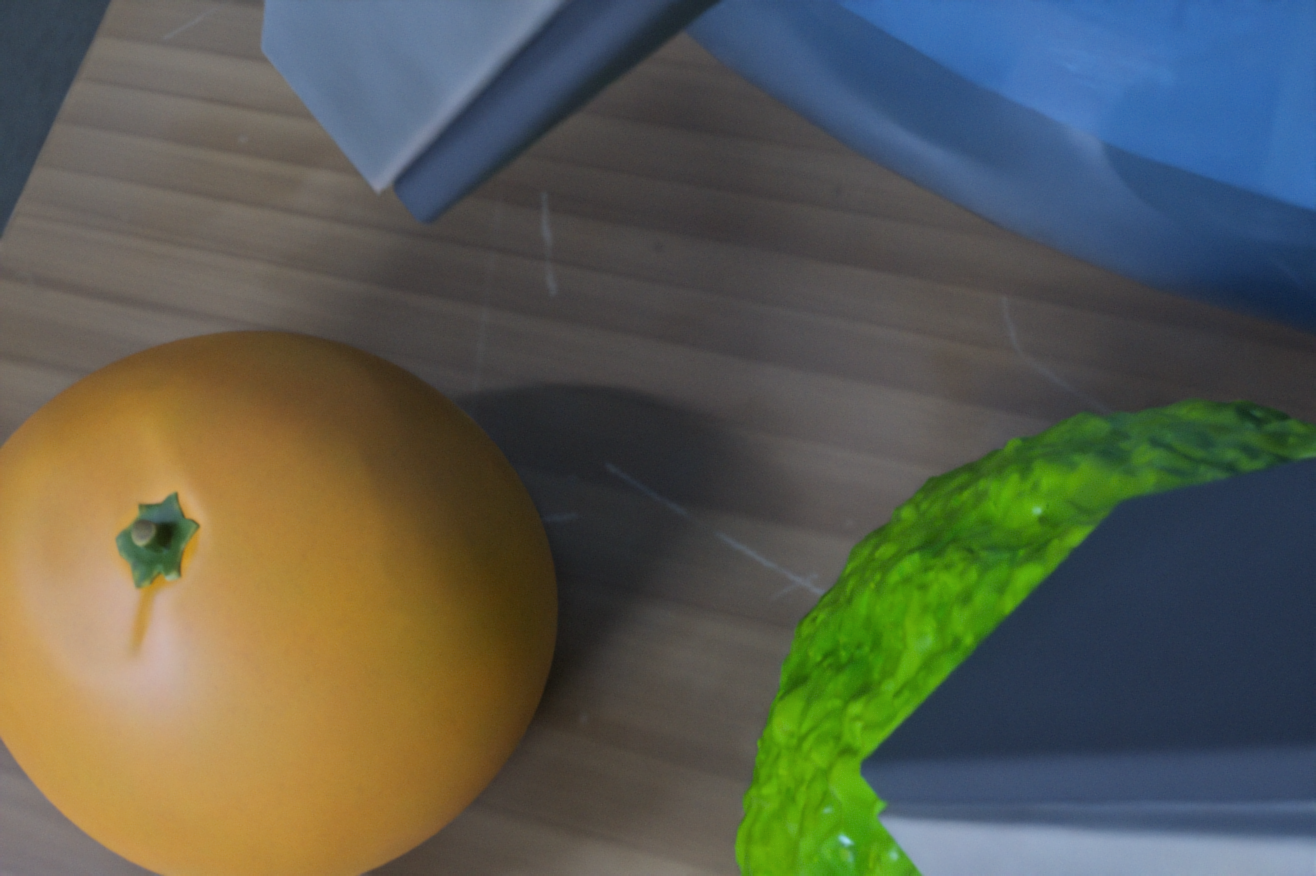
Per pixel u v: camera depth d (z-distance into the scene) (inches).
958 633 5.53
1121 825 2.50
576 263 8.74
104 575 6.44
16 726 6.74
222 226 9.11
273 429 6.55
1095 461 5.72
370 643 6.47
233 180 9.18
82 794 6.72
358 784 6.64
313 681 6.42
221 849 6.72
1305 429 6.01
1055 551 5.22
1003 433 8.14
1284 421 6.08
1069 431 6.12
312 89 2.89
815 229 8.60
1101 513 5.24
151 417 6.59
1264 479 2.94
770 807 6.19
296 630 6.38
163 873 7.03
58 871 8.16
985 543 5.76
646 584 8.17
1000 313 8.33
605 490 8.35
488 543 6.80
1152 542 3.04
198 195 9.19
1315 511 2.70
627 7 2.19
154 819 6.65
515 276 8.76
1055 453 5.85
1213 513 2.97
